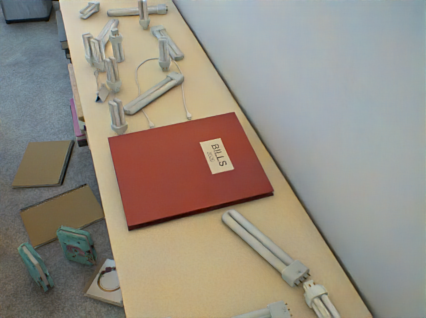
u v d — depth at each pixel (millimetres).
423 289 671
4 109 2554
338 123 797
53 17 3362
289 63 930
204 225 972
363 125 725
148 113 1260
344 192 832
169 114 1254
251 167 1061
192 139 1118
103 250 1844
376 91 672
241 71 1220
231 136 1125
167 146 1103
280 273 882
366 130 720
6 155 2275
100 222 1949
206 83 1358
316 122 875
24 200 2052
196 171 1052
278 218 980
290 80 943
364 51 679
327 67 791
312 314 819
